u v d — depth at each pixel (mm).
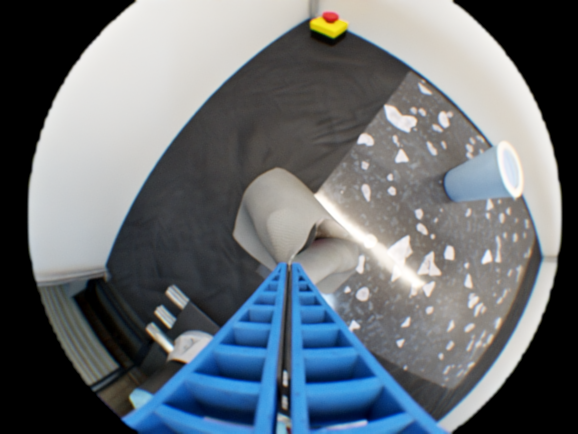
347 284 347
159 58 207
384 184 355
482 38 117
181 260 362
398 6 218
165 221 368
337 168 360
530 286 312
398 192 353
